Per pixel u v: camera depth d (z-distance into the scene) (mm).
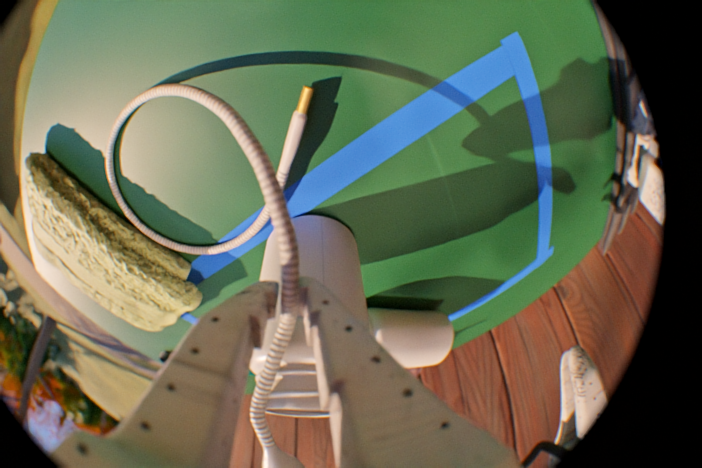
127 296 134
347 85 83
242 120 63
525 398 148
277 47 75
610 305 98
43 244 109
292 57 77
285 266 59
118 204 119
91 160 100
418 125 91
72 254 110
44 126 81
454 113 86
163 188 112
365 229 125
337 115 91
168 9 60
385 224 123
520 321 245
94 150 97
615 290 99
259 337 53
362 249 134
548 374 142
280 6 65
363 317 83
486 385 219
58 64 60
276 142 98
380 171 105
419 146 97
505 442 114
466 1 53
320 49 75
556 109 71
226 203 117
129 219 126
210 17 65
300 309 66
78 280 129
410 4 60
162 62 75
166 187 112
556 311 196
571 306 174
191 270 150
